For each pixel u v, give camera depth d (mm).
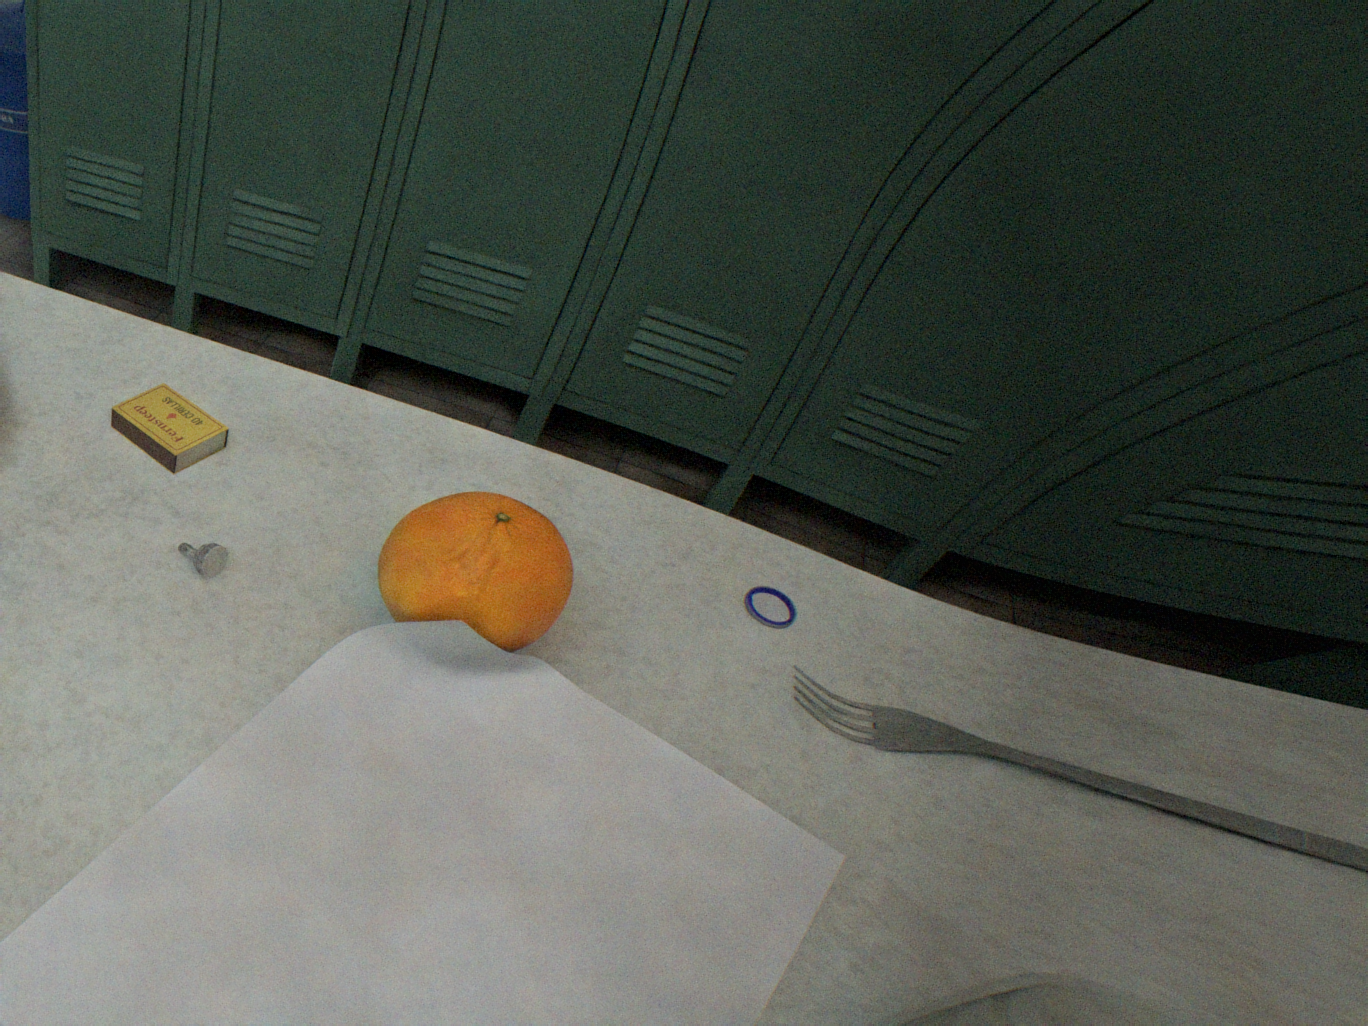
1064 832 387
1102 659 445
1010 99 990
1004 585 1395
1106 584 1232
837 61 1030
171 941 372
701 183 1210
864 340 1199
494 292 1467
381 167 1445
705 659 454
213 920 377
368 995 354
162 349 632
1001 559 1265
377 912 376
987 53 978
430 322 1561
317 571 498
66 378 613
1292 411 1077
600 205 1306
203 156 1591
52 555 509
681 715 433
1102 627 1342
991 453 1191
